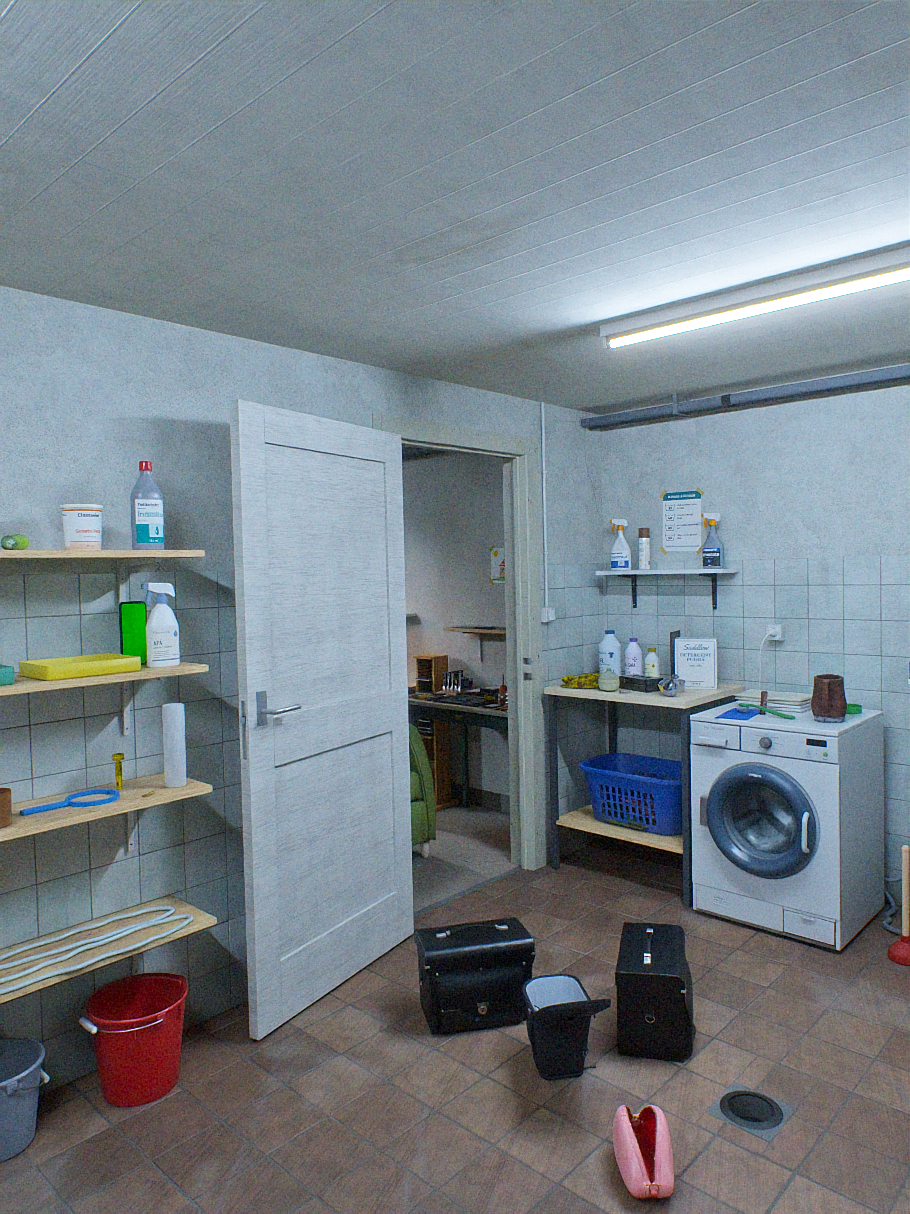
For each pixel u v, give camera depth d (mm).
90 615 2485
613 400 4095
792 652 3828
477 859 4247
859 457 3597
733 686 3939
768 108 1490
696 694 3724
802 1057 2490
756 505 3915
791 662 3833
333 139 1562
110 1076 2322
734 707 3654
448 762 5243
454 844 4486
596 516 4459
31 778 2367
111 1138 2201
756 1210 1908
